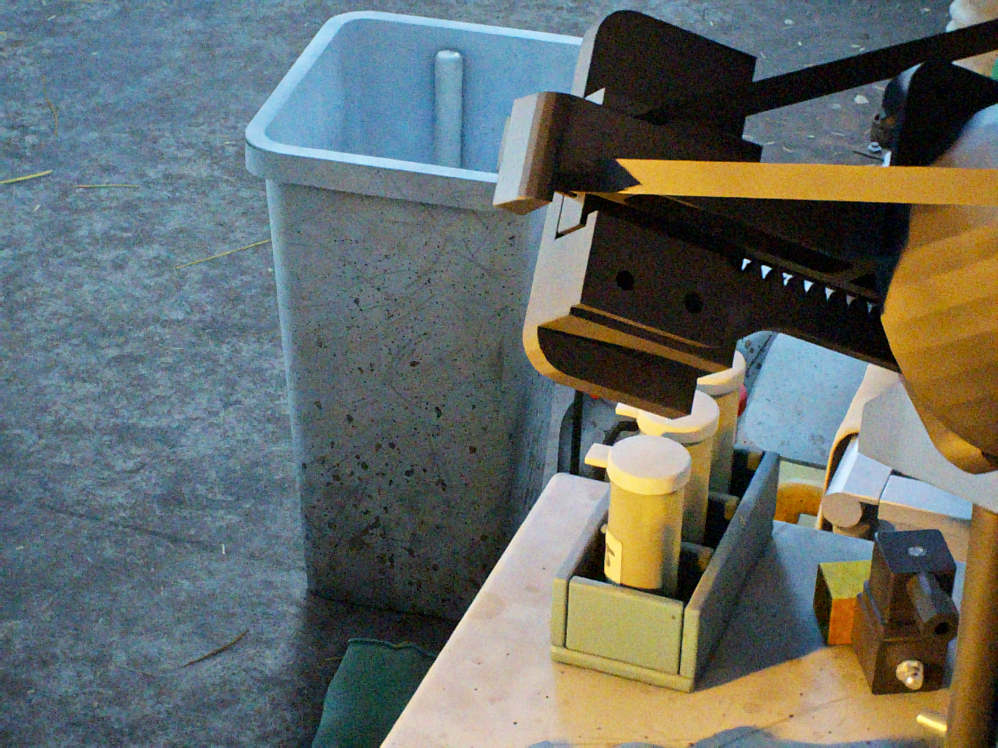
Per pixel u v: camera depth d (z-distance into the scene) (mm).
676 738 1042
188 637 2670
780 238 406
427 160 2736
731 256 415
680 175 386
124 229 3396
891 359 418
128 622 2688
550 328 407
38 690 2591
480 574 2660
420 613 2705
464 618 1107
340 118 2690
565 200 411
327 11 3995
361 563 2687
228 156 3578
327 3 4021
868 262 409
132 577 2754
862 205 410
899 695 1068
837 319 415
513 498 2668
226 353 3141
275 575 2764
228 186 3504
